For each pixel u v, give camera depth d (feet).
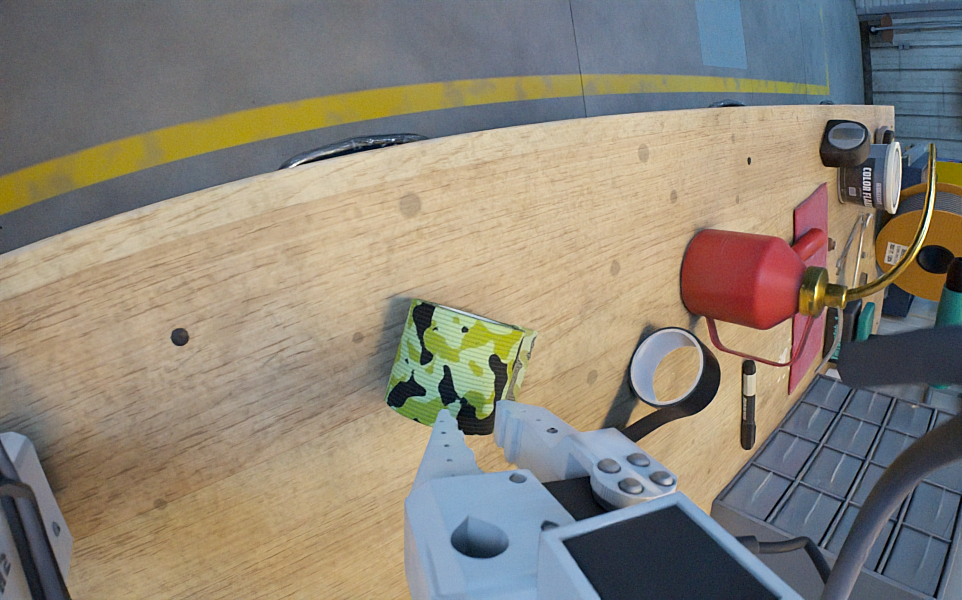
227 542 0.668
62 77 2.247
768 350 1.813
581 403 1.107
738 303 1.127
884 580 1.198
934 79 10.338
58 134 2.323
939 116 10.667
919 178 3.330
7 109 2.078
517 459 0.565
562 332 1.017
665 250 1.191
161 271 0.553
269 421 0.681
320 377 0.719
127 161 2.640
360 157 0.686
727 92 6.674
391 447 0.821
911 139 11.677
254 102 3.057
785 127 1.567
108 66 2.410
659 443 1.384
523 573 0.277
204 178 2.977
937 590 1.086
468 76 4.022
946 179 4.913
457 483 0.373
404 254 0.763
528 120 4.509
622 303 1.122
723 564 0.217
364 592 0.847
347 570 0.814
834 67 10.048
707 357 1.054
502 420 0.593
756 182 1.466
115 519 0.556
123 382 0.545
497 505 0.347
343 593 0.818
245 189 0.598
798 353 1.072
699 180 1.236
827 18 9.445
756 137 1.420
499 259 0.878
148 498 0.584
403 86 3.696
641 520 0.260
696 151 1.204
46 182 2.343
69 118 2.343
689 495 1.628
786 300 1.060
